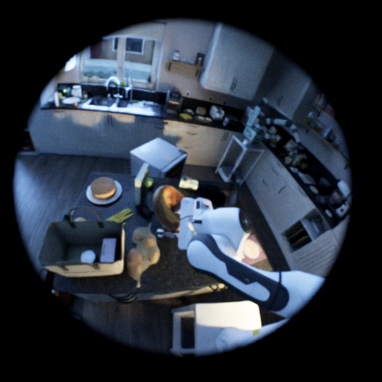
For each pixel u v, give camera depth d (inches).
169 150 67.39
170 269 31.76
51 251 22.90
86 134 87.45
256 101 108.84
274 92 98.59
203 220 18.69
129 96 95.28
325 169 76.96
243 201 104.75
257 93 104.21
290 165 82.22
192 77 92.40
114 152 100.18
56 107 71.31
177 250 35.05
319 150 81.05
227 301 59.28
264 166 98.09
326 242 56.18
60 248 26.32
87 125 83.46
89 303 47.95
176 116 91.63
